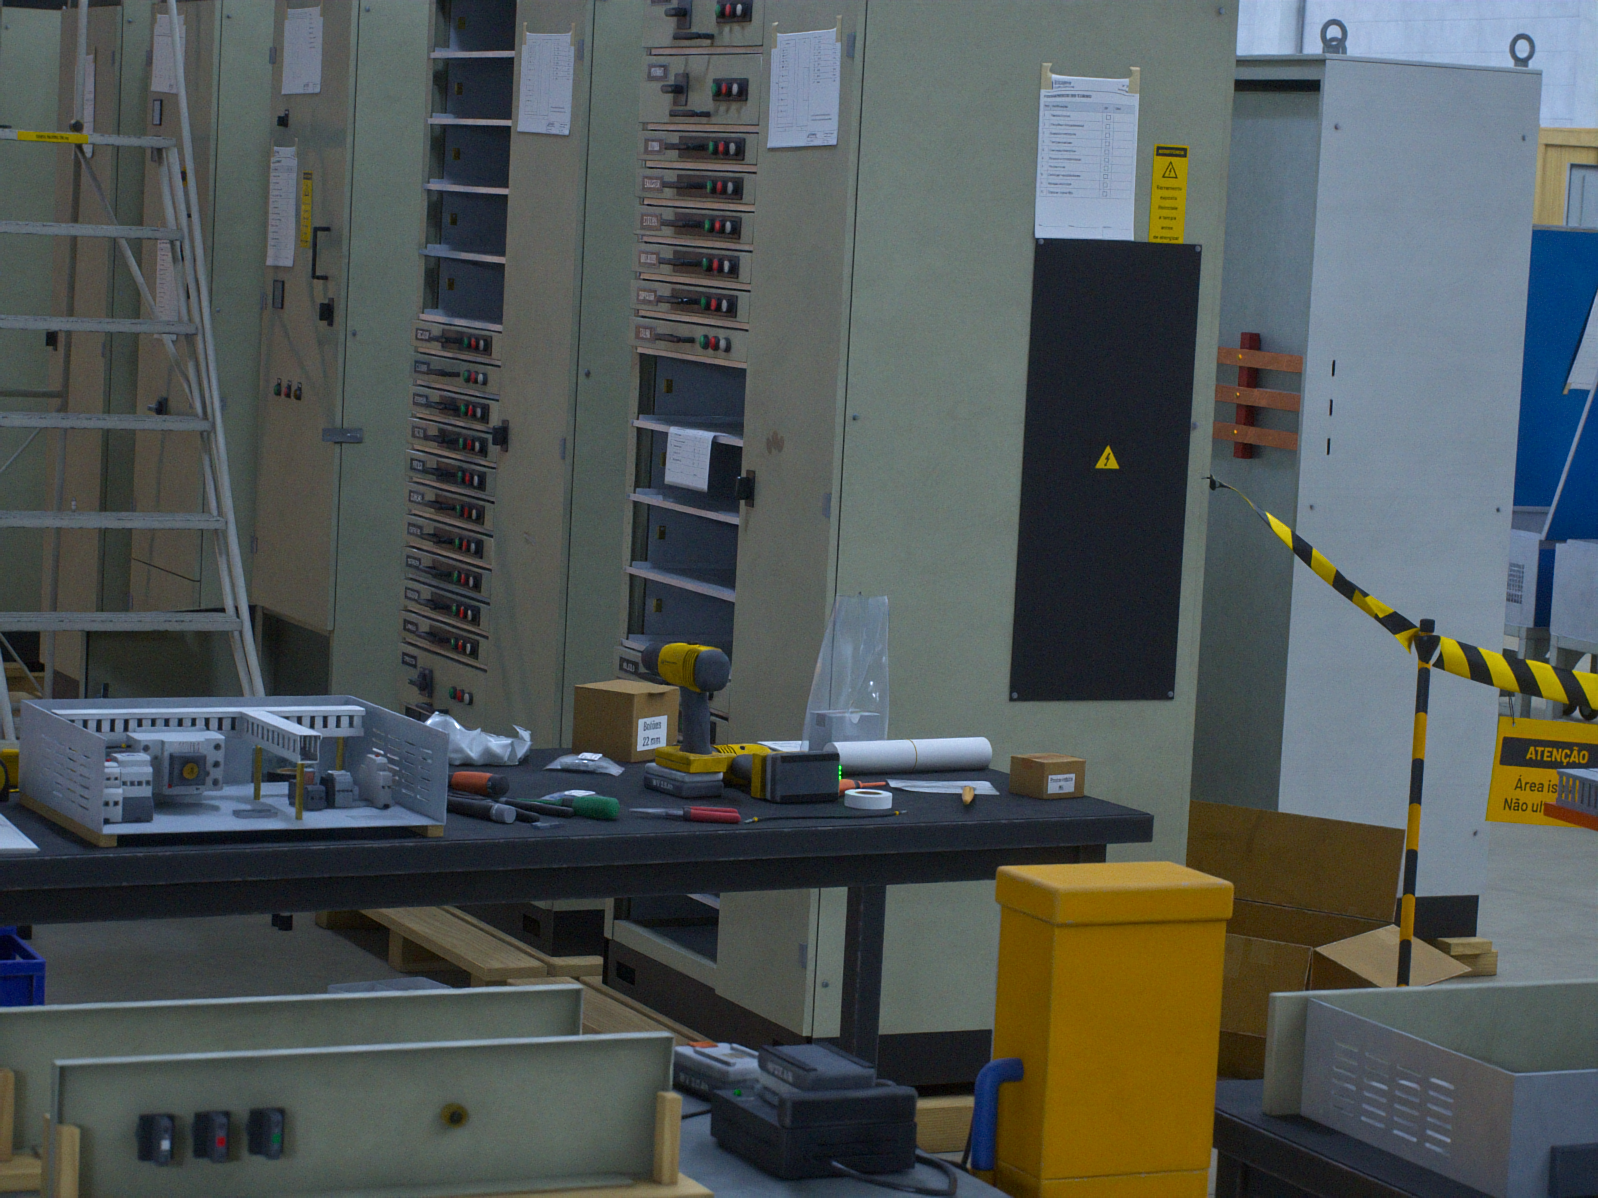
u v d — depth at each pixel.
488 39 9.365
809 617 7.460
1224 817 8.812
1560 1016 4.586
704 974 7.934
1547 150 21.341
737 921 7.741
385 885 5.686
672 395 8.268
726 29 7.802
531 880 5.799
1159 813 7.755
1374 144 9.267
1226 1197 4.531
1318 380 9.274
